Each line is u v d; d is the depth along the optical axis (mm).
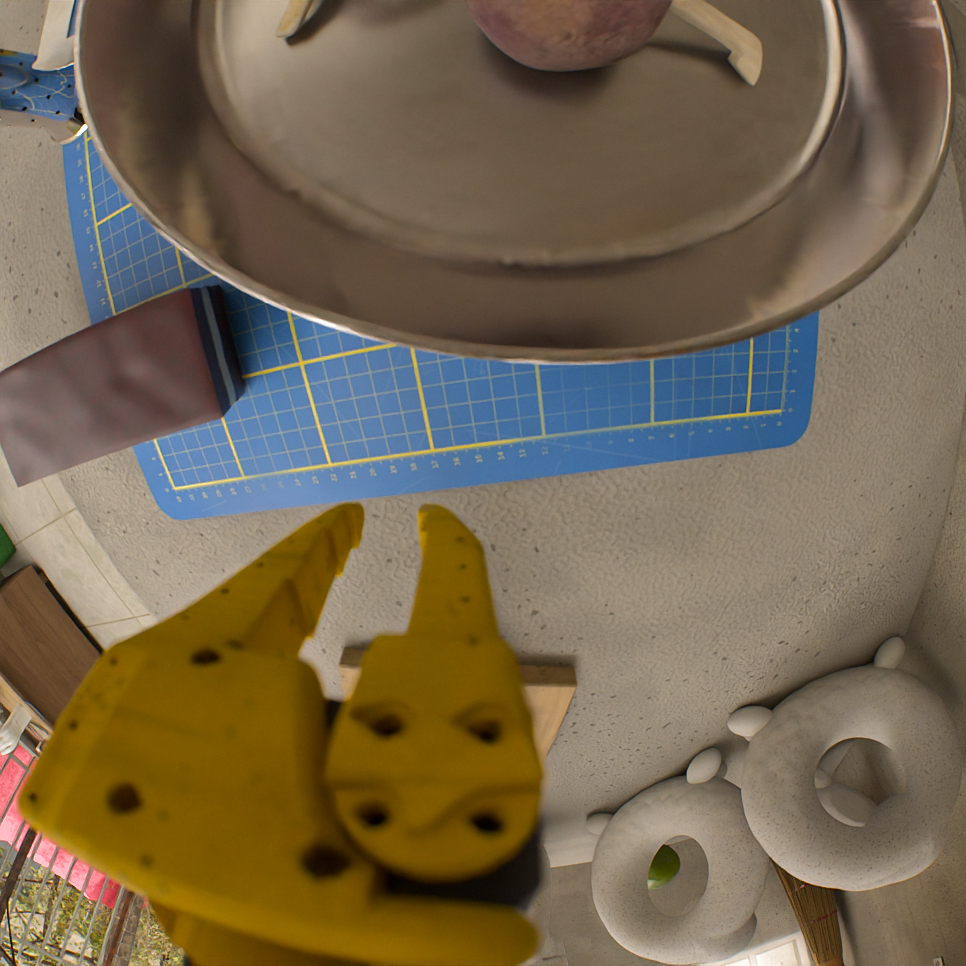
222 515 227
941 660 234
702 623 260
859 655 291
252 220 124
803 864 181
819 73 107
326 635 267
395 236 154
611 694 293
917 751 198
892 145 93
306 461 208
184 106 110
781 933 448
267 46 113
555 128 135
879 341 173
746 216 143
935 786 162
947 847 165
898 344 173
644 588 246
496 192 148
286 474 211
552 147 139
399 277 140
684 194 144
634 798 374
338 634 266
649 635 264
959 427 192
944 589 233
